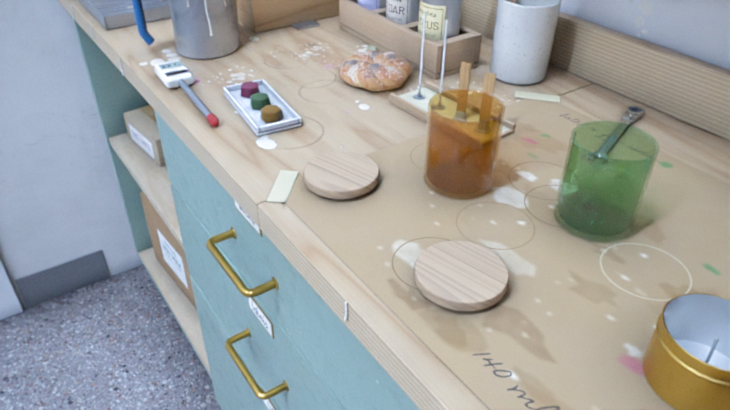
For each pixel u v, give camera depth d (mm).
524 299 488
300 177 631
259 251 697
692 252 537
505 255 531
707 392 384
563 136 703
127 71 877
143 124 1392
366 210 583
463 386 420
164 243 1525
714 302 426
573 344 450
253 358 892
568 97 788
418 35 831
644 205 594
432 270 493
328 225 564
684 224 569
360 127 719
